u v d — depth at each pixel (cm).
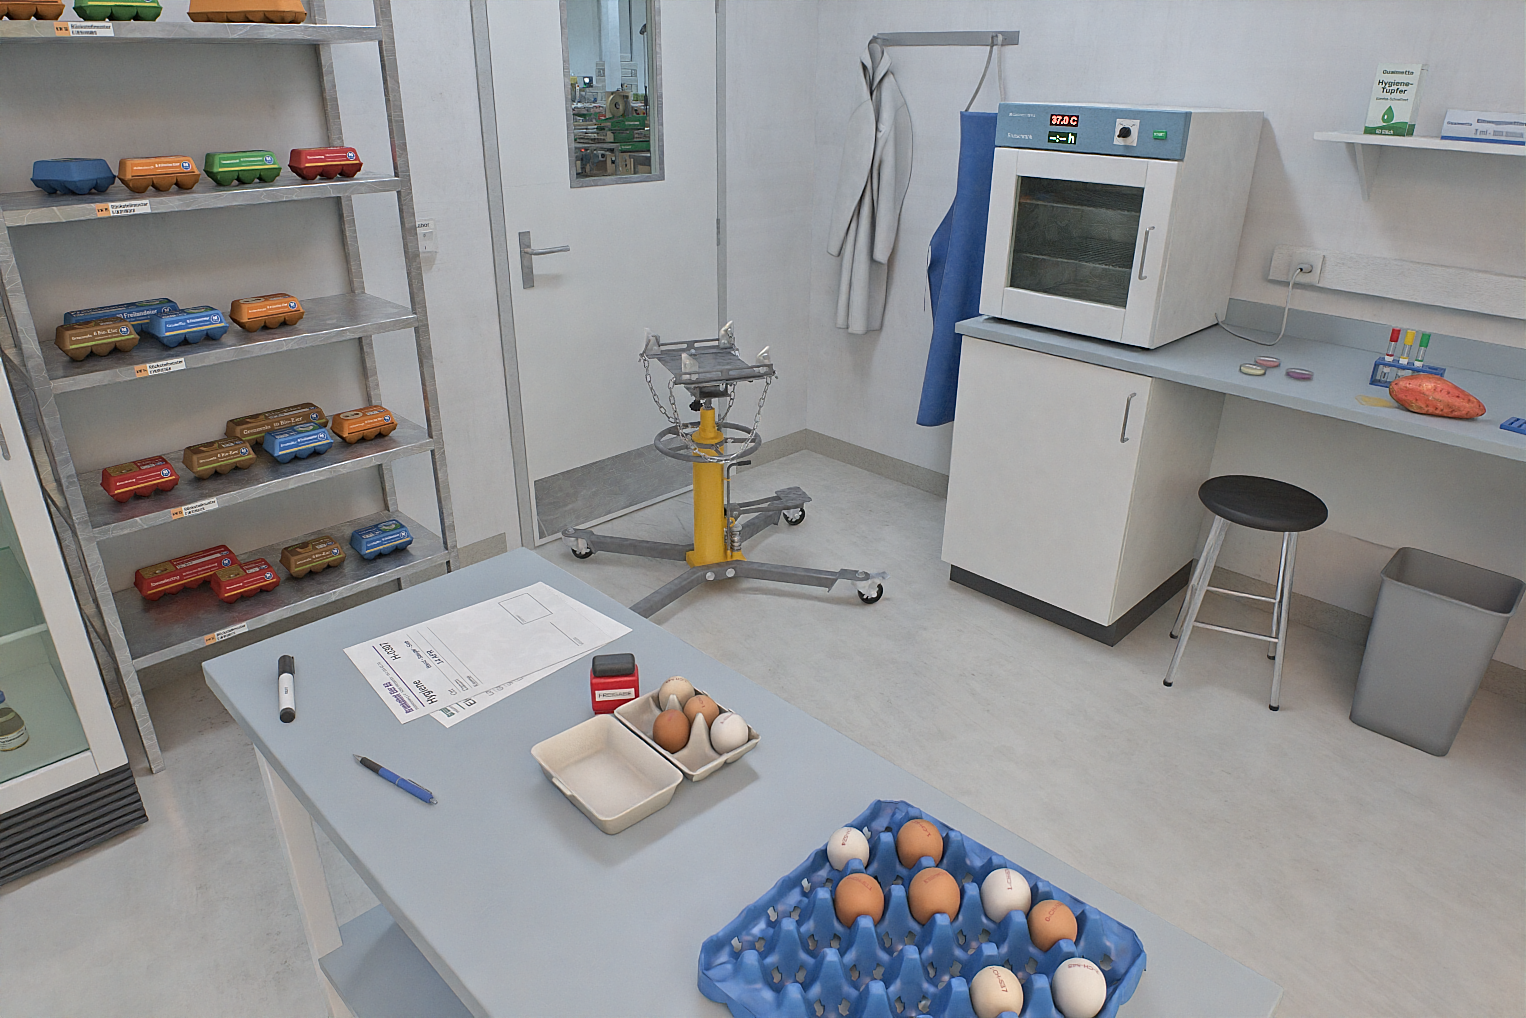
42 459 225.5
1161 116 236.2
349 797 102.2
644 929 87.1
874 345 395.9
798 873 90.4
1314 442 283.3
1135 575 286.4
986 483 298.2
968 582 323.1
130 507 216.6
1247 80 270.6
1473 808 225.3
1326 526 287.6
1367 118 237.5
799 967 81.9
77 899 194.4
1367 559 284.6
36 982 175.5
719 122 348.0
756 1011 77.2
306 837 136.2
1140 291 252.8
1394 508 272.7
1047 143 259.2
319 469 239.2
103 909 192.3
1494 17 227.0
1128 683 273.2
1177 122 233.9
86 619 242.8
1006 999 75.0
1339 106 256.3
